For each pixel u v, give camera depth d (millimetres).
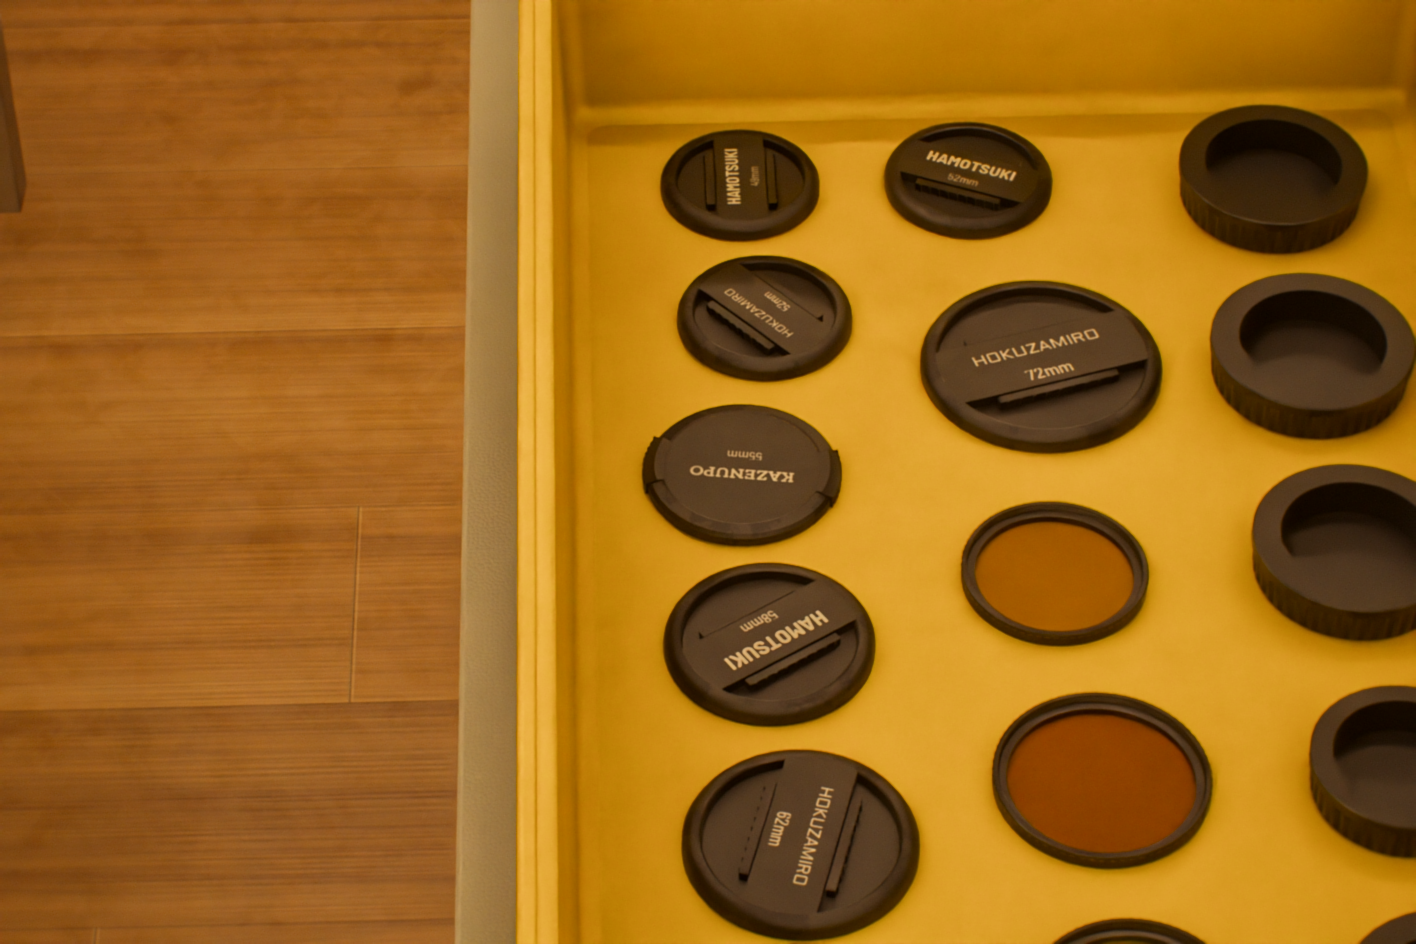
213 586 2118
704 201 1224
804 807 1032
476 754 1062
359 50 2472
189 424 2214
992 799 1042
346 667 2073
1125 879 1021
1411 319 1185
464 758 1061
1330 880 1020
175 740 2034
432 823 1991
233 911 1949
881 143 1249
